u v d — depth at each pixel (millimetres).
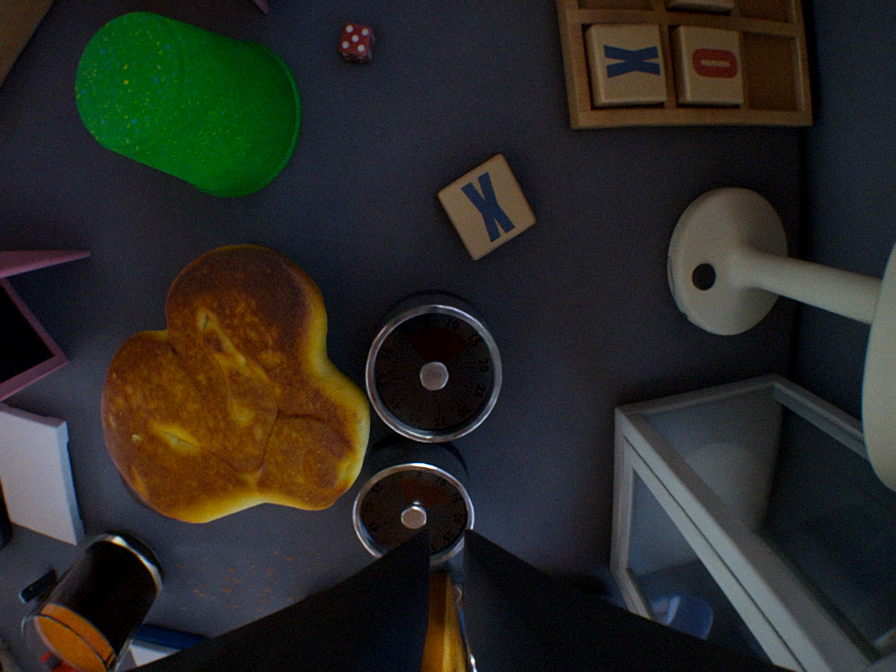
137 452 223
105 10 216
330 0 223
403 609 63
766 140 244
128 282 258
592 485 299
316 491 239
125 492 295
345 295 264
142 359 220
